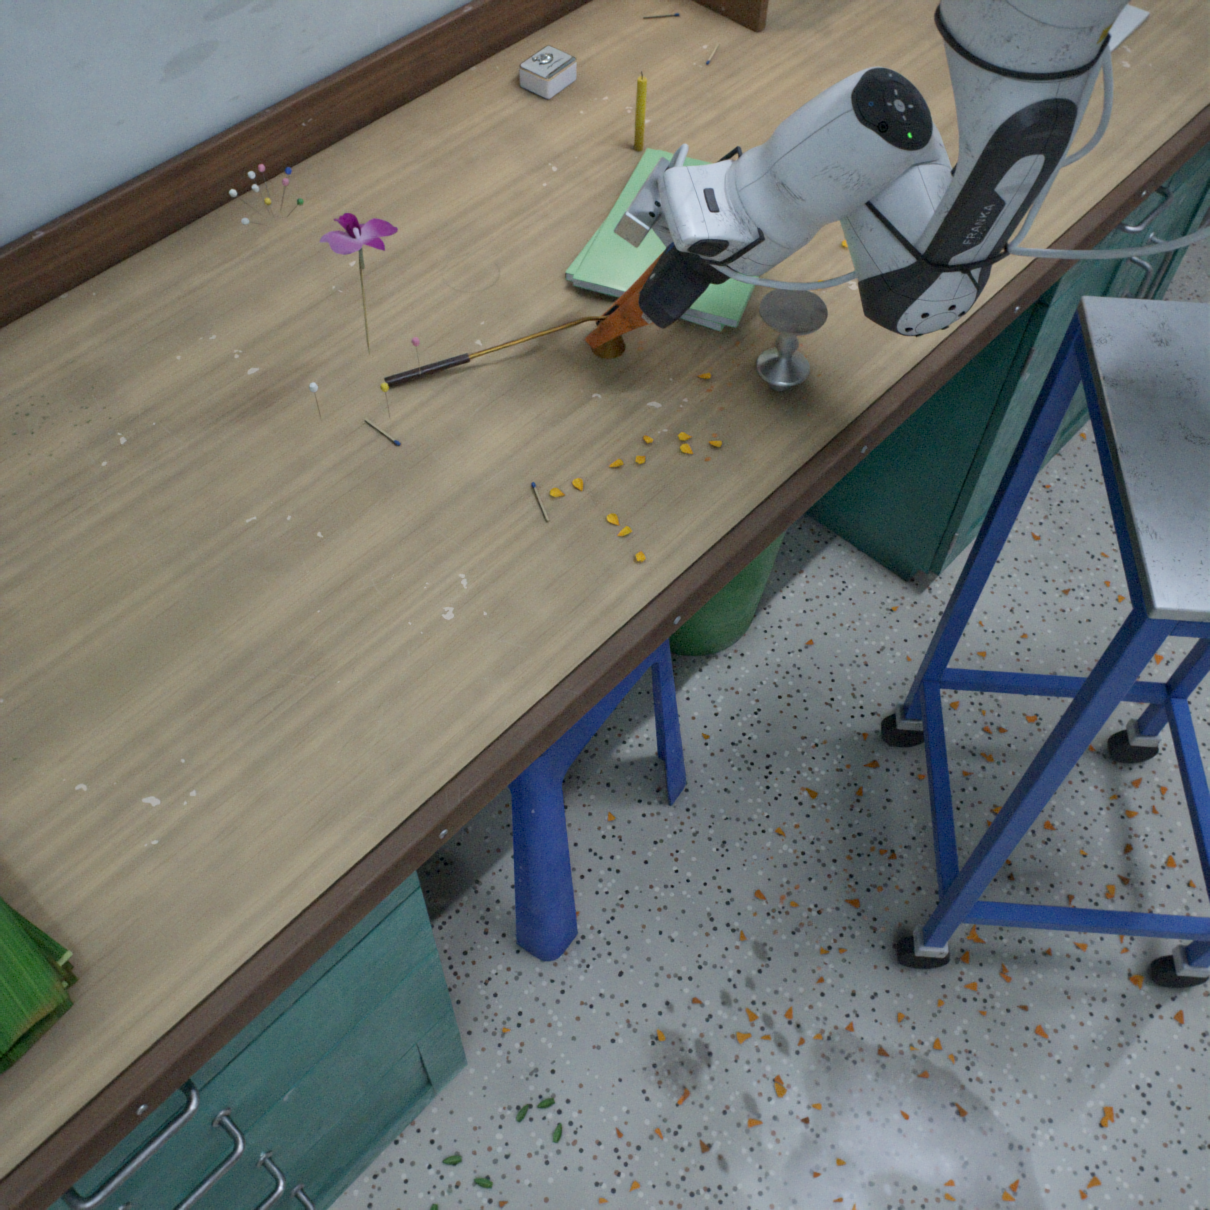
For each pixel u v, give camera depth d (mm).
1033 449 1339
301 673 957
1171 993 1688
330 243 937
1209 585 993
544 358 1163
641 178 1295
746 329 1191
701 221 953
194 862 865
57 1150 755
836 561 2110
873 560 2113
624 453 1095
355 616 988
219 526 1039
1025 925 1545
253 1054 1006
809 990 1681
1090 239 1303
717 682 1965
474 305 1204
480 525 1045
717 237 956
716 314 1175
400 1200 1522
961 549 2022
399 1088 1404
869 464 1956
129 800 892
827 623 2035
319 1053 1122
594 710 1407
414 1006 1251
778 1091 1602
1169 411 1106
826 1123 1582
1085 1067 1629
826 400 1137
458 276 1229
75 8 1064
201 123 1226
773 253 982
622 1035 1642
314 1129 1239
